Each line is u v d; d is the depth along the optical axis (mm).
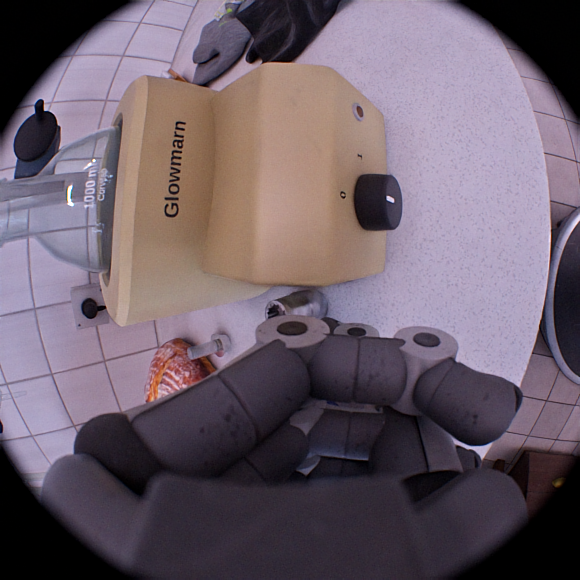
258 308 274
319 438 77
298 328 78
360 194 119
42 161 171
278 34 178
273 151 103
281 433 73
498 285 122
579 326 365
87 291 378
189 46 341
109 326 458
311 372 69
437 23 86
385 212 115
